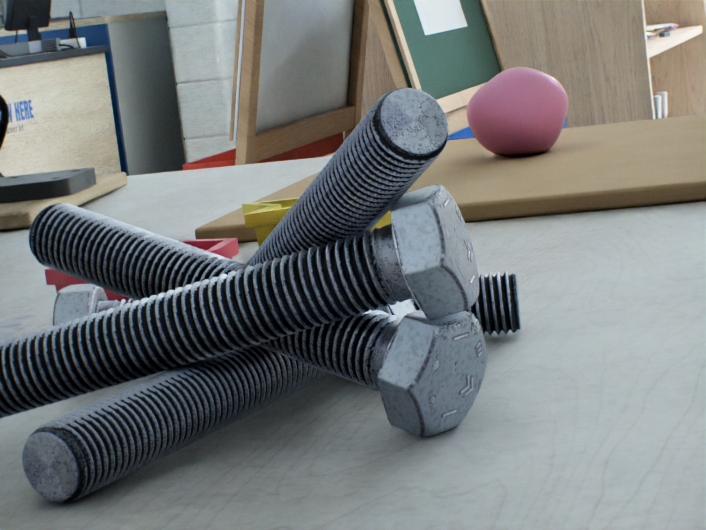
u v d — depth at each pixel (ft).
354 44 11.854
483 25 11.550
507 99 3.196
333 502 1.268
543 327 1.803
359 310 1.412
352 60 11.876
